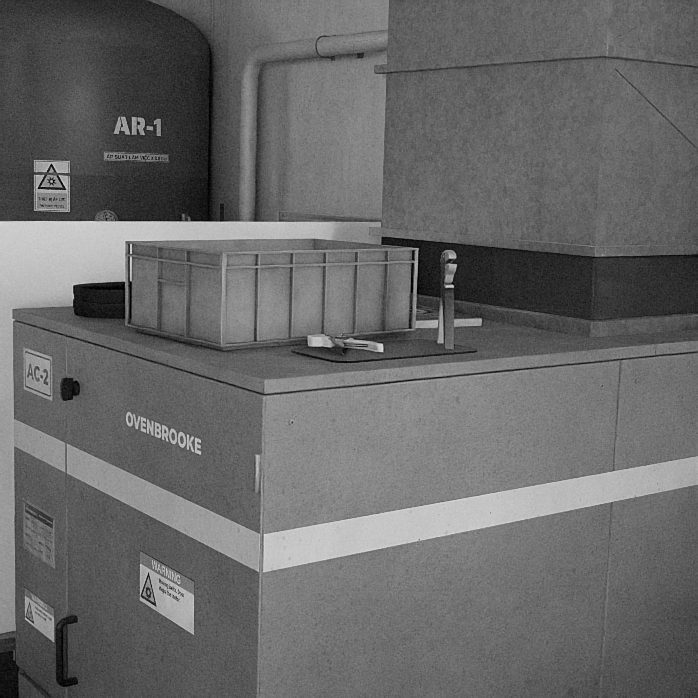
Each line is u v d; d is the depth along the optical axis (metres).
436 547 2.076
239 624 1.923
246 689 1.918
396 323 2.351
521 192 2.594
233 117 5.710
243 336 2.115
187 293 2.150
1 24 5.024
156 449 2.113
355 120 4.960
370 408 1.949
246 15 5.566
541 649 2.272
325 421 1.898
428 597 2.081
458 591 2.122
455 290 2.782
